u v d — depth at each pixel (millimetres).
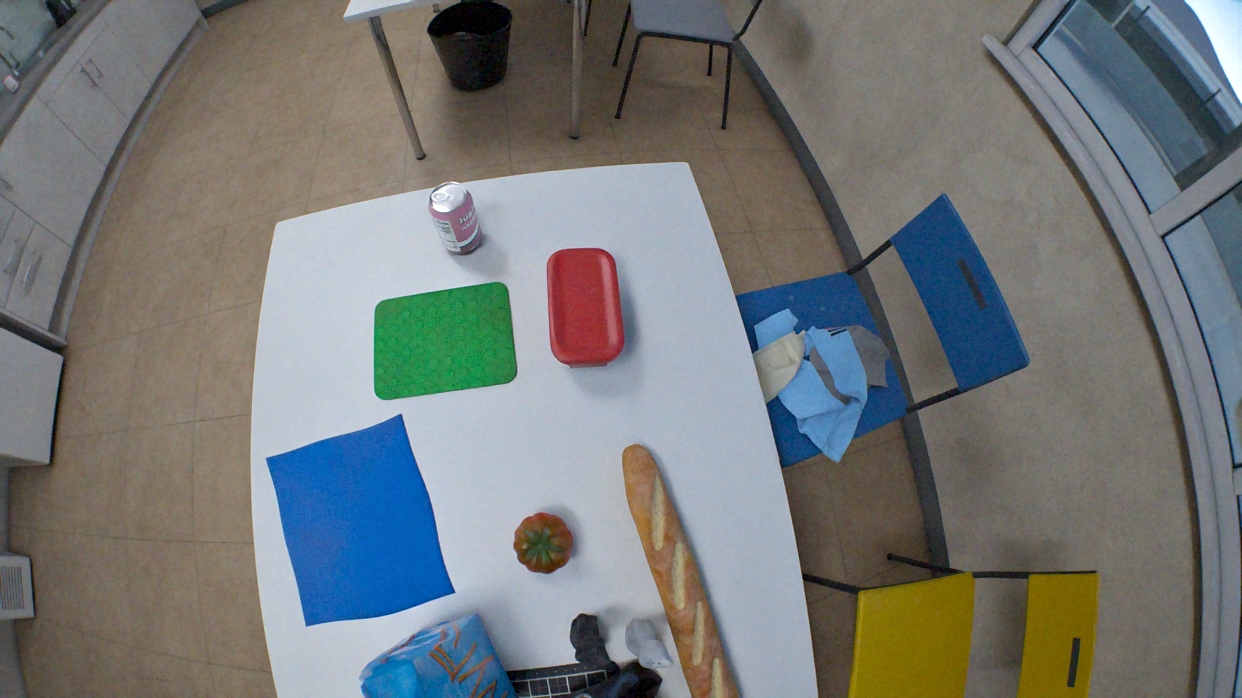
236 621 1020
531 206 707
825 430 878
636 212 714
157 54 1687
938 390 1180
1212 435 304
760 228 1610
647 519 515
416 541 526
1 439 780
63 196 1177
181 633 966
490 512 547
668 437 593
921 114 1021
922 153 1068
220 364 1308
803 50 1486
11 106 697
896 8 945
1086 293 619
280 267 649
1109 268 545
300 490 534
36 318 1058
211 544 1096
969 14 705
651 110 1801
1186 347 373
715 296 669
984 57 723
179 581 1031
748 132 1798
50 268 1139
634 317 649
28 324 1007
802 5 1380
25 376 955
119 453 1147
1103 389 591
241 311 1382
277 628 463
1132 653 385
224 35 2097
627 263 679
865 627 737
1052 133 610
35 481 1025
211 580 1054
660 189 734
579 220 702
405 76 1836
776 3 1539
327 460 551
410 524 533
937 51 869
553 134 1714
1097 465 602
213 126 1732
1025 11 541
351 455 557
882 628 735
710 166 1702
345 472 549
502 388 603
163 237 1482
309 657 455
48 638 787
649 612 514
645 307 656
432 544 526
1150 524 430
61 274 1216
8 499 953
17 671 631
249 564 1094
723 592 525
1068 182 607
